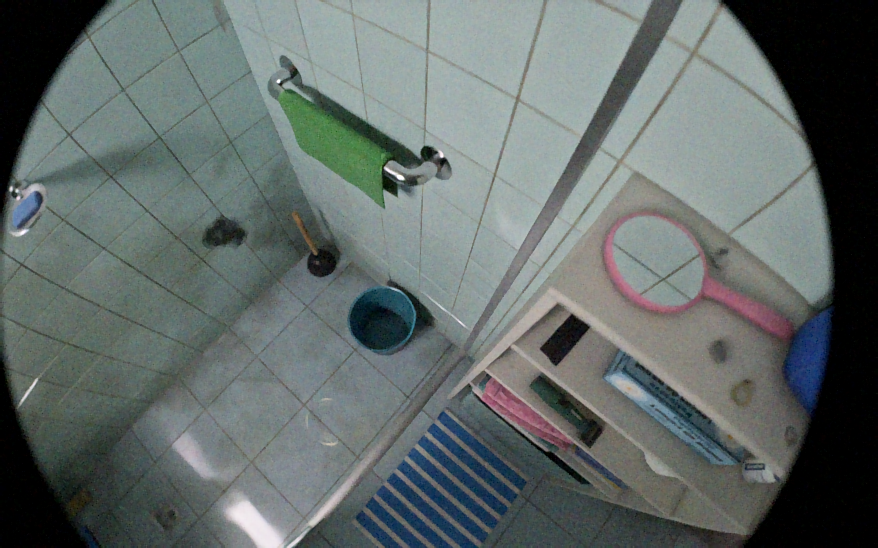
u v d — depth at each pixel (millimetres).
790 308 345
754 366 322
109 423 1275
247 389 1473
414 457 1377
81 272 855
